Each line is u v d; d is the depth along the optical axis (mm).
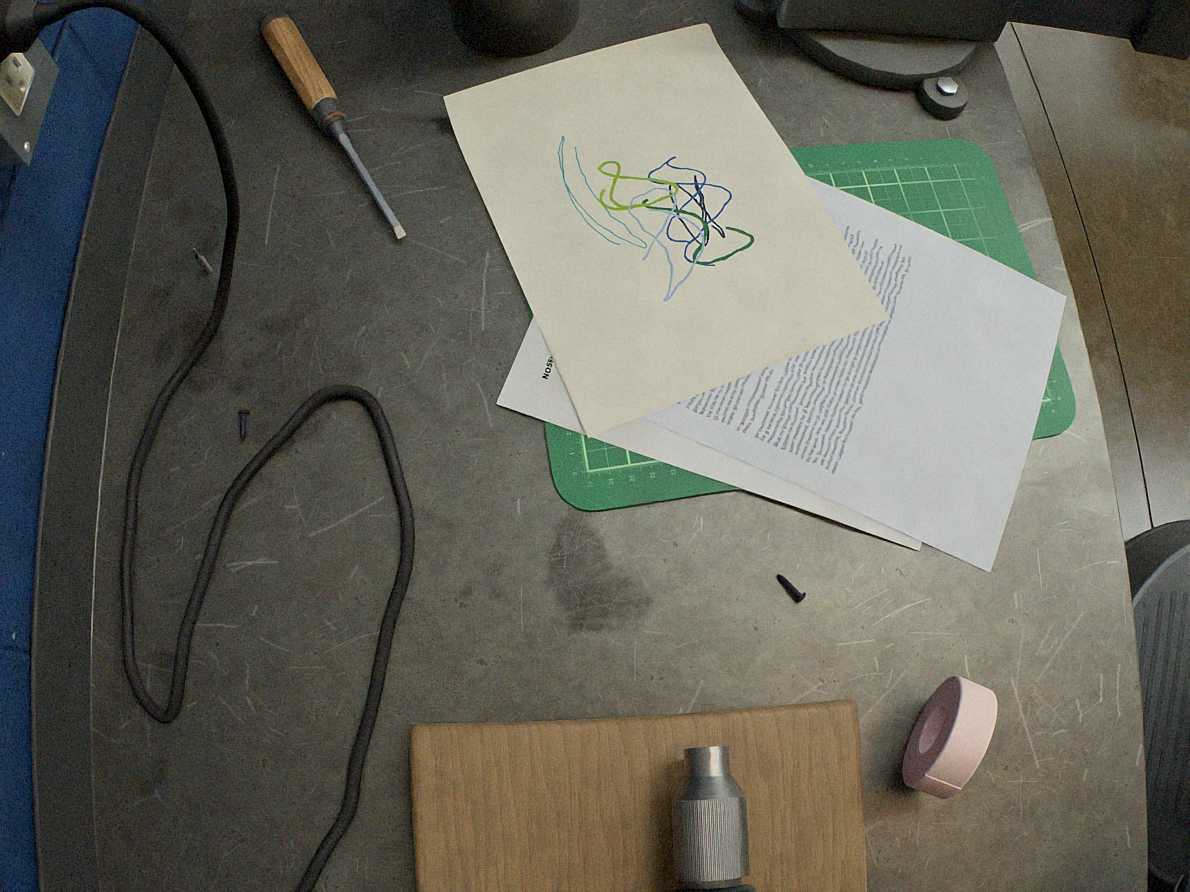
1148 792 1010
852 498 560
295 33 655
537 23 636
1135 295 1559
